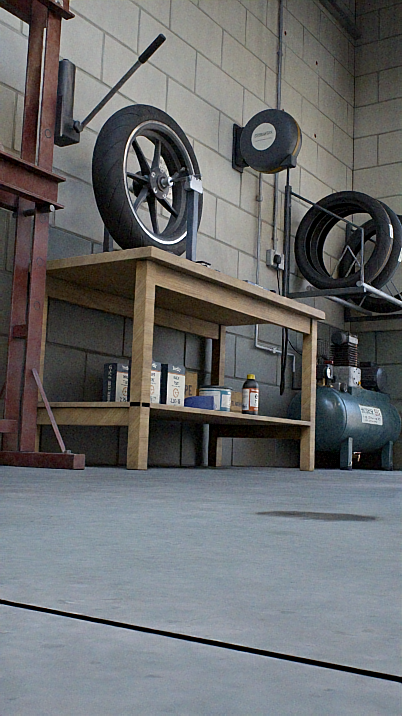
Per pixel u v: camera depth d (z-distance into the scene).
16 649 0.241
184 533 0.608
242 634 0.273
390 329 5.221
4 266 2.868
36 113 2.652
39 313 2.519
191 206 2.934
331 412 4.214
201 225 3.927
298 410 4.301
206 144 3.990
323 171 5.116
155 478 1.831
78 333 3.169
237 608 0.319
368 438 4.544
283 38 4.724
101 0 3.362
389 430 4.751
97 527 0.629
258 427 3.712
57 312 3.076
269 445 4.407
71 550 0.481
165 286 2.715
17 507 0.803
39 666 0.224
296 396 4.365
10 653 0.237
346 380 4.563
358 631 0.285
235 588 0.367
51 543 0.512
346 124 5.450
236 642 0.261
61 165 3.125
